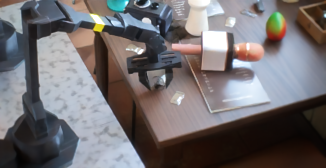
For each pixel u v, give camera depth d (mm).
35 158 1527
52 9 1351
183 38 1875
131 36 1506
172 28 1915
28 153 1519
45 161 1540
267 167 1828
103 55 2274
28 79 1438
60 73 1825
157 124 1592
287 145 1895
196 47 1735
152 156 2449
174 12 1970
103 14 1980
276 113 1646
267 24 1836
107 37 1885
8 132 1627
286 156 1860
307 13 1931
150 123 1596
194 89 1695
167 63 1600
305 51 1817
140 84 1714
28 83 1439
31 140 1509
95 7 2011
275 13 1829
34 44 1360
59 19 1322
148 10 1863
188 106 1643
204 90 1680
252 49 1710
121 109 2663
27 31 1333
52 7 1358
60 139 1559
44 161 1538
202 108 1636
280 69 1755
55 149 1538
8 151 1517
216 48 1688
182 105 1646
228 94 1666
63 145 1588
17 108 1711
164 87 1703
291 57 1796
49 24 1311
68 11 1380
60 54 1895
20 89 1772
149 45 1548
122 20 1478
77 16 1379
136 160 1556
